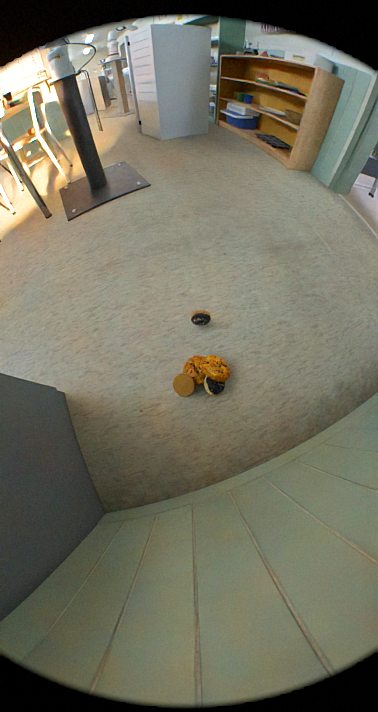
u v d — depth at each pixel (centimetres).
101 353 68.9
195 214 83.5
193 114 92.1
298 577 13.6
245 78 61.9
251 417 63.5
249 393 65.2
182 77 53.4
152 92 64.8
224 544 27.0
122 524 46.2
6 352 69.8
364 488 22.9
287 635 5.7
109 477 59.5
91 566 25.8
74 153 114.1
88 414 64.3
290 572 15.0
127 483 59.1
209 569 21.3
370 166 67.8
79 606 13.7
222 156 100.4
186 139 110.0
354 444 39.8
